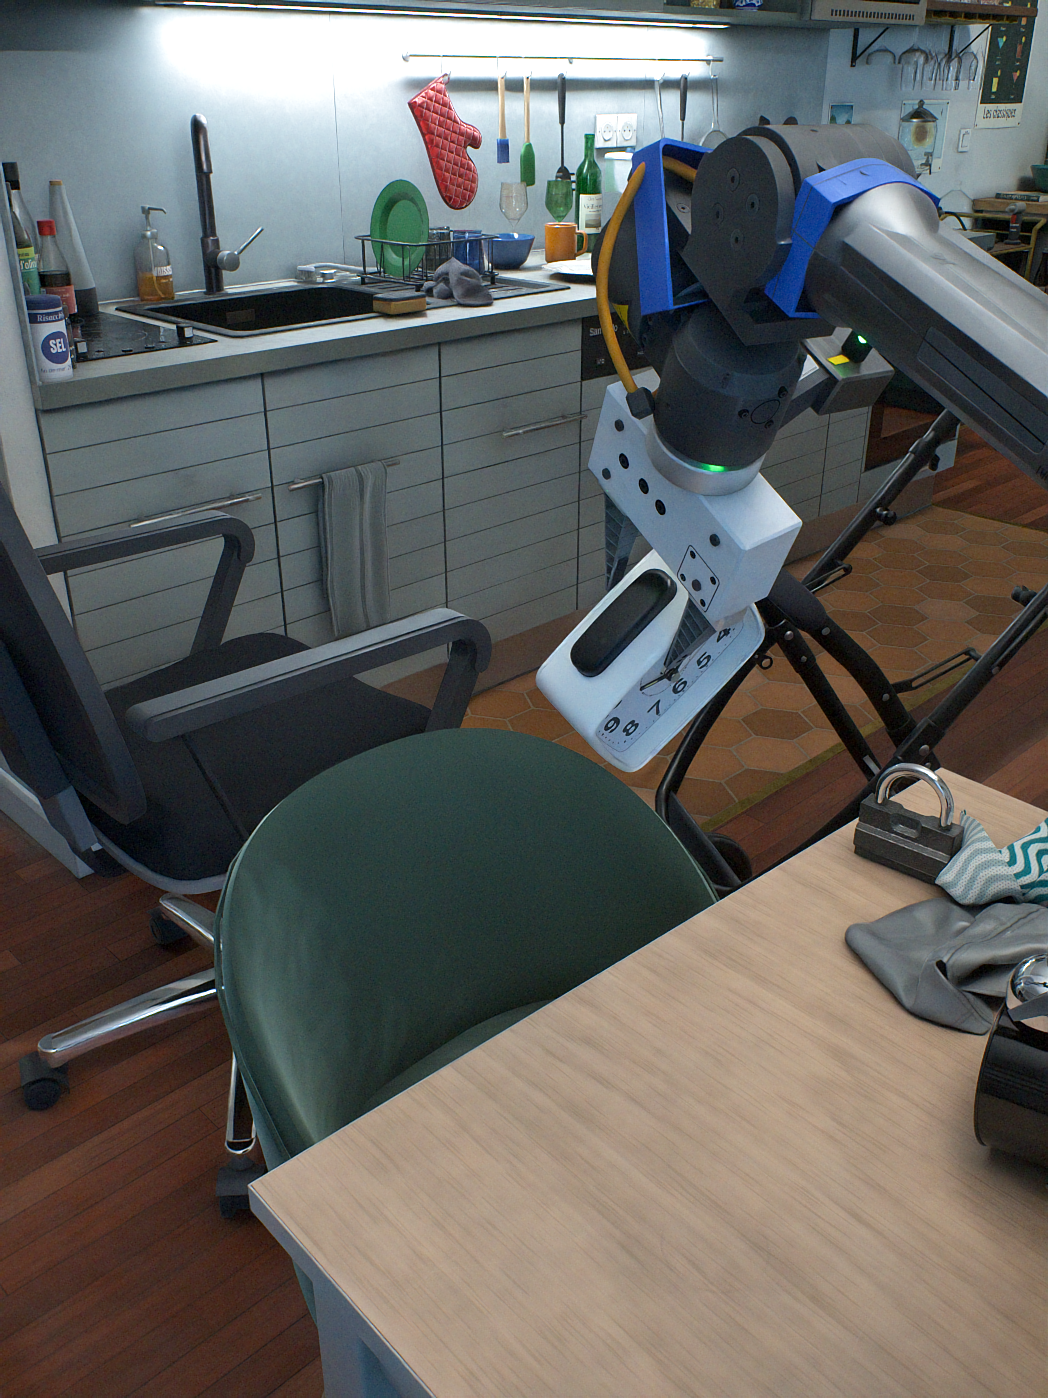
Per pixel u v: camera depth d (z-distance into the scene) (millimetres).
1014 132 5113
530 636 3077
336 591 2463
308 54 2816
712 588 612
